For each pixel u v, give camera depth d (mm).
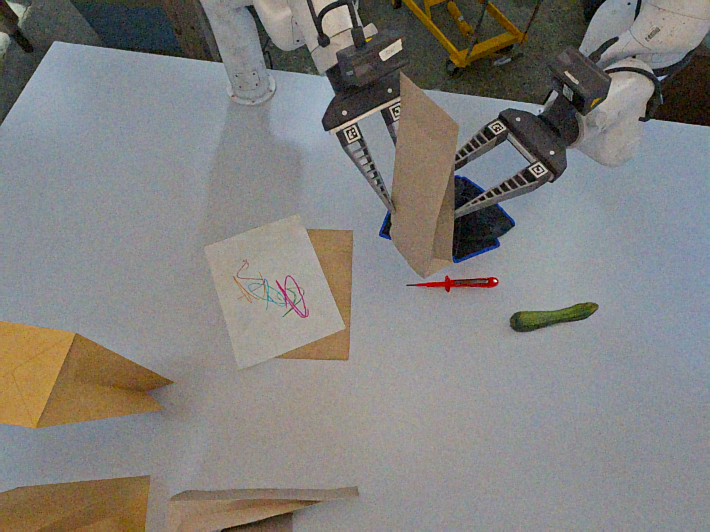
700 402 733
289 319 776
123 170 907
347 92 505
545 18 2445
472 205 521
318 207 878
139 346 755
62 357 409
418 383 737
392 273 821
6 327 419
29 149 925
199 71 1028
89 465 677
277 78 1023
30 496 578
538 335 776
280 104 990
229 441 695
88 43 2298
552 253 844
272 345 756
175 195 884
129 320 774
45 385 398
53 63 1030
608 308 800
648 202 897
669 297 811
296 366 746
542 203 892
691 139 969
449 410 720
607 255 845
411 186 491
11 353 409
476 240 849
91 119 962
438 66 2274
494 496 669
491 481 677
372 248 842
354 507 659
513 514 659
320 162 924
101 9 2052
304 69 2248
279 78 1023
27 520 457
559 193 903
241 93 965
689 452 700
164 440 693
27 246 830
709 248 855
